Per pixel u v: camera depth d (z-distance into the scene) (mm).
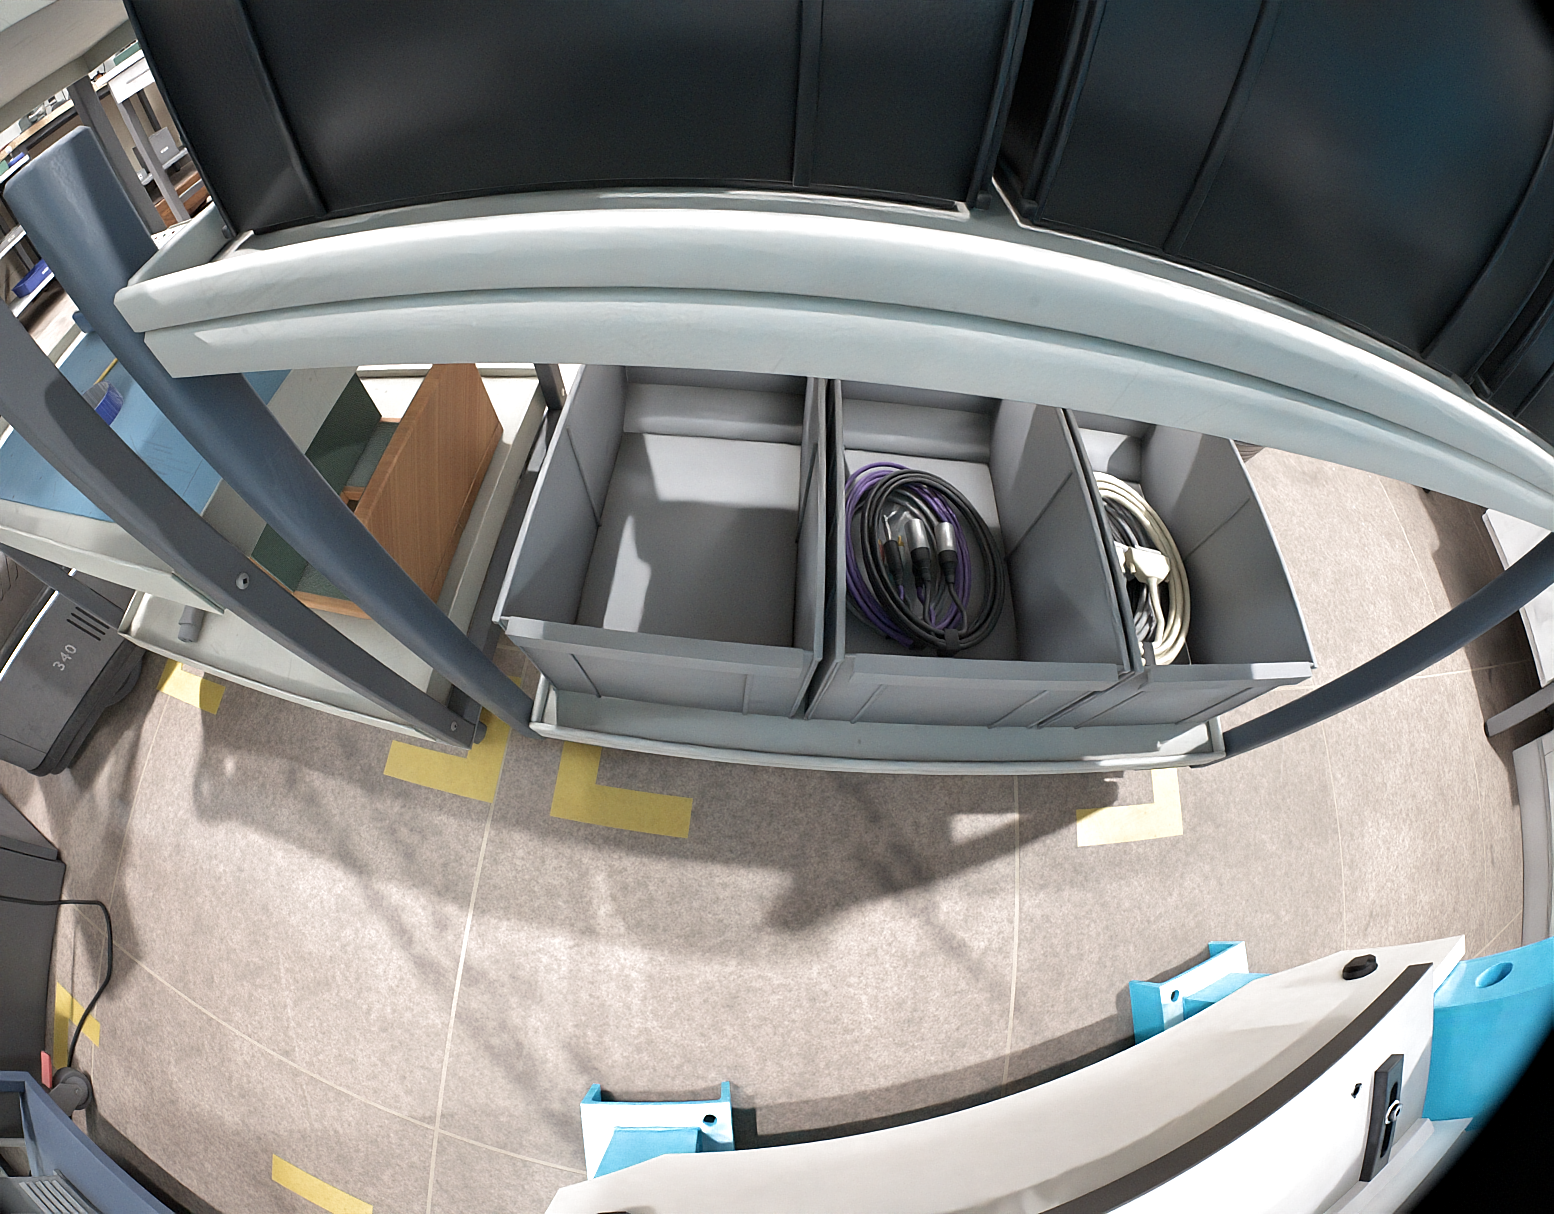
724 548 560
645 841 565
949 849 541
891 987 464
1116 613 339
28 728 451
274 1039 400
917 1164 224
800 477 610
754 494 594
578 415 483
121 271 101
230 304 102
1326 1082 96
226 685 656
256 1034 399
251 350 114
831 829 564
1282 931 403
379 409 699
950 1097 385
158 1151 247
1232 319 75
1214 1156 99
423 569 507
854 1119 383
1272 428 92
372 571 247
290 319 106
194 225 117
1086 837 527
